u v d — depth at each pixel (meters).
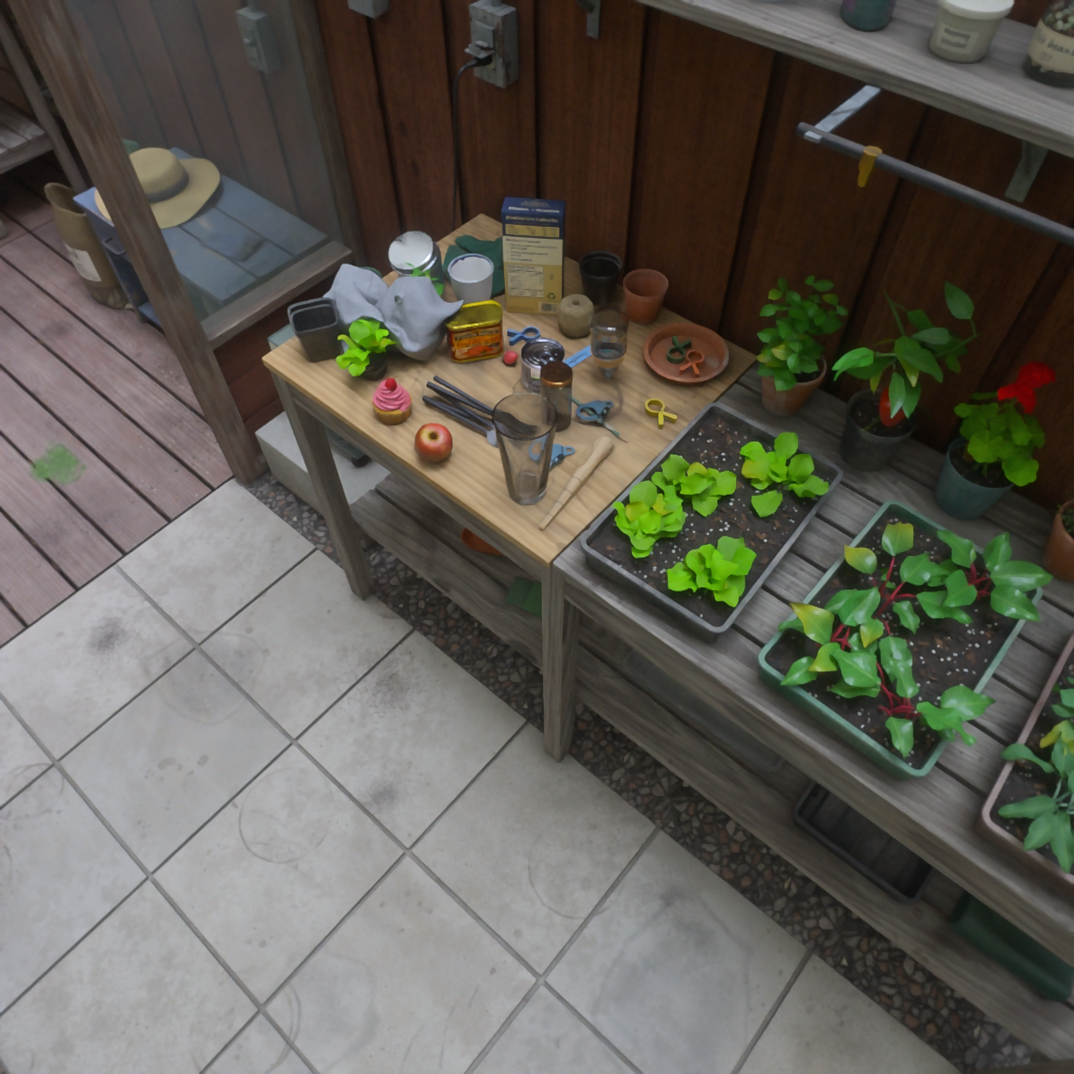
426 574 1.802
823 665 1.007
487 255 1.635
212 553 2.197
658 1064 1.524
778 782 1.531
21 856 1.746
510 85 1.493
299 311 1.450
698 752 1.566
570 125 1.460
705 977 1.608
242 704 1.947
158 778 1.844
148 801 1.814
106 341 2.719
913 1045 1.535
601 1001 1.585
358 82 1.771
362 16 1.632
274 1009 1.579
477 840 1.763
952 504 1.239
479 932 1.658
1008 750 0.984
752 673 1.113
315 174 2.120
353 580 2.044
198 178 2.379
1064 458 1.230
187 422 2.480
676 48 1.228
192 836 1.779
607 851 1.748
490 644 2.037
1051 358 1.147
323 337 1.423
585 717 1.925
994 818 0.955
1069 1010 1.308
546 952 1.636
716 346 1.469
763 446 1.296
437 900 1.694
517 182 1.644
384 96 1.759
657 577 1.154
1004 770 0.976
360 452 2.066
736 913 1.675
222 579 2.149
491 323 1.405
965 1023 1.557
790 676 1.032
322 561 2.181
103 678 1.988
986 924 1.347
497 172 1.663
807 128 0.822
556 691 1.567
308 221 2.299
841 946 1.639
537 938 1.651
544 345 1.401
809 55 0.897
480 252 1.635
